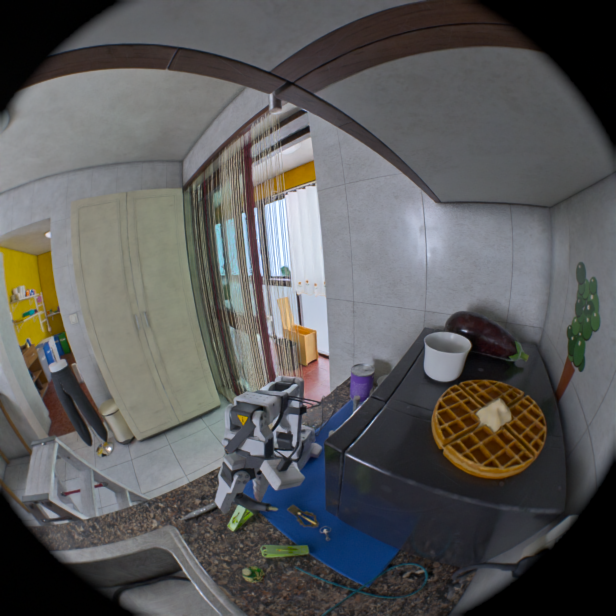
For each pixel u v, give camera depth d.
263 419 0.240
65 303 1.077
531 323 0.331
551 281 0.266
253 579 0.130
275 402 0.273
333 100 0.105
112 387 1.131
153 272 1.337
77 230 0.864
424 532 0.132
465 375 0.289
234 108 0.931
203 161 1.315
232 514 0.287
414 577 0.100
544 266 0.281
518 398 0.177
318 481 0.374
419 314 0.578
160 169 1.511
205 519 0.263
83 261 0.939
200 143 1.313
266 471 0.185
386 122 0.129
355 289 0.721
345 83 0.084
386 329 0.669
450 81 0.058
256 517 0.285
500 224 0.351
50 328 2.685
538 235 0.277
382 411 0.261
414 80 0.069
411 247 0.550
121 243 1.130
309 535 0.240
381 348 0.697
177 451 1.299
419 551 0.136
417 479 0.146
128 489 0.647
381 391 0.307
